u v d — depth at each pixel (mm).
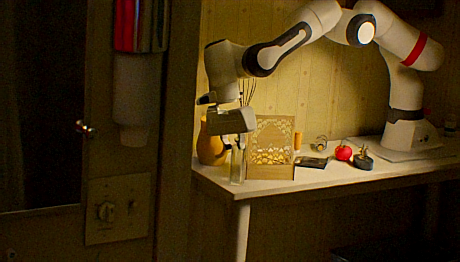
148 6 1646
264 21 3609
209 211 3697
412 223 4214
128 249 1852
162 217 1850
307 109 3800
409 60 3668
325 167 3572
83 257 1811
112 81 1752
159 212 1847
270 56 3240
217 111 3329
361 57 3864
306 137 3830
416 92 3739
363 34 3449
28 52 1636
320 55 3767
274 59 3251
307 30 3341
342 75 3840
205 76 3547
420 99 3761
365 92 3916
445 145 3912
